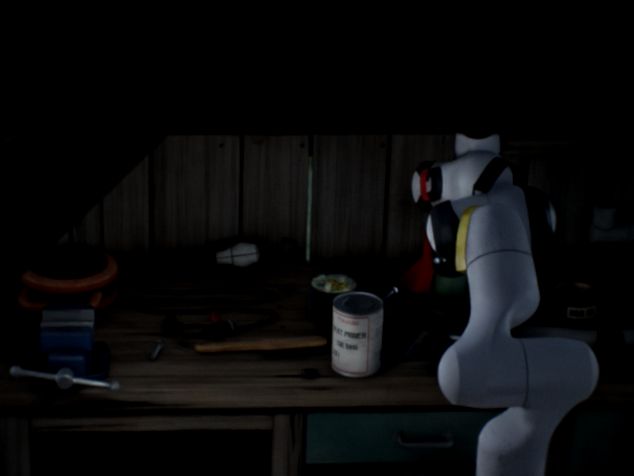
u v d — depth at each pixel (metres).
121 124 0.842
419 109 0.851
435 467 3.724
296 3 0.825
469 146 3.311
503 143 3.839
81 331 3.238
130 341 3.506
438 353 3.495
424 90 0.848
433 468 3.720
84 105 0.837
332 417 3.397
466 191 2.984
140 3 0.819
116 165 0.912
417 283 3.757
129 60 0.829
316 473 3.685
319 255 3.923
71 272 3.619
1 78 0.828
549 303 3.736
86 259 3.684
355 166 3.844
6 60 0.824
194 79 0.836
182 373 3.380
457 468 3.609
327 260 3.916
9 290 3.714
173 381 3.348
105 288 3.637
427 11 0.832
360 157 3.836
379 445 3.431
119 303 3.669
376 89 0.845
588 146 3.850
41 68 0.827
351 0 0.826
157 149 3.790
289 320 3.618
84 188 0.916
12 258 0.930
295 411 3.394
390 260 3.927
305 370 3.390
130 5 0.819
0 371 3.365
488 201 2.926
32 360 3.380
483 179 2.964
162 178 3.818
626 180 3.909
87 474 4.103
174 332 3.533
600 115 0.861
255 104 0.844
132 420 3.384
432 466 3.727
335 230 3.902
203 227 3.873
